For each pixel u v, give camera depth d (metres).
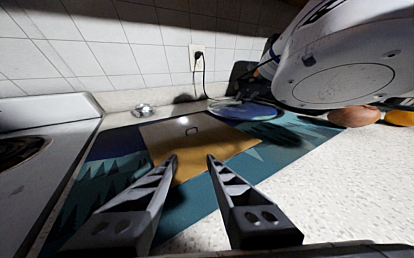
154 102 0.478
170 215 0.120
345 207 0.125
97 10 0.278
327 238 0.103
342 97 0.105
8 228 0.116
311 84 0.103
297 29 0.125
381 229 0.107
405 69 0.072
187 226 0.111
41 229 0.115
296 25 0.140
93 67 0.338
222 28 0.424
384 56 0.068
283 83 0.112
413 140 0.228
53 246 0.101
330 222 0.113
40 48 0.279
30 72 0.295
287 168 0.174
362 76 0.083
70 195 0.142
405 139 0.232
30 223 0.119
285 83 0.111
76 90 0.357
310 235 0.105
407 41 0.061
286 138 0.242
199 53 0.413
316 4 0.123
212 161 0.095
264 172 0.165
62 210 0.127
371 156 0.192
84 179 0.163
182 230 0.108
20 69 0.285
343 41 0.071
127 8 0.296
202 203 0.130
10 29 0.247
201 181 0.155
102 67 0.347
